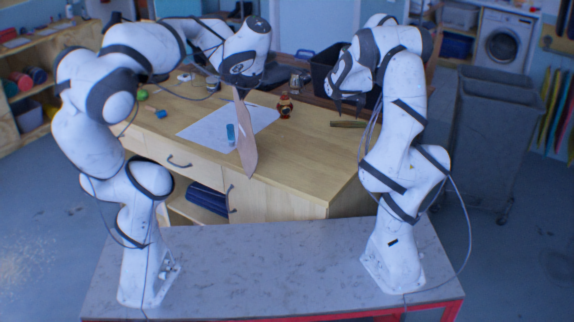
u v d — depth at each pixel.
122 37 0.726
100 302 1.078
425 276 1.161
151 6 2.226
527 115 2.047
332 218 1.474
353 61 1.219
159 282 1.110
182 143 1.654
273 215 1.576
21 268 2.190
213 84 2.040
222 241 1.296
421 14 3.543
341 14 3.762
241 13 3.949
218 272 1.187
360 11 3.576
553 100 2.479
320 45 4.065
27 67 3.487
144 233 1.053
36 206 2.691
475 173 2.360
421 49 1.000
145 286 1.063
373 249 1.180
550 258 2.230
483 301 2.010
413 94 0.941
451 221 2.554
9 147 3.227
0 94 3.010
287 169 1.492
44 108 3.728
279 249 1.267
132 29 0.742
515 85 2.462
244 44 1.008
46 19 3.653
